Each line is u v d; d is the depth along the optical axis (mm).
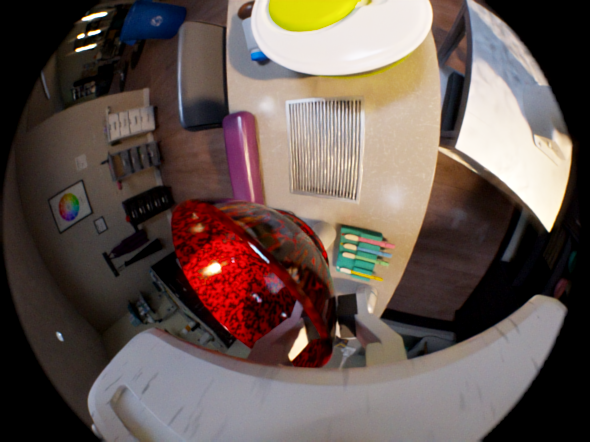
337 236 418
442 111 503
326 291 65
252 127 370
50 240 770
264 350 57
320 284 63
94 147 1323
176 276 2419
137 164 1827
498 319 394
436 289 1032
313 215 427
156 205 2251
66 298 922
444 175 747
